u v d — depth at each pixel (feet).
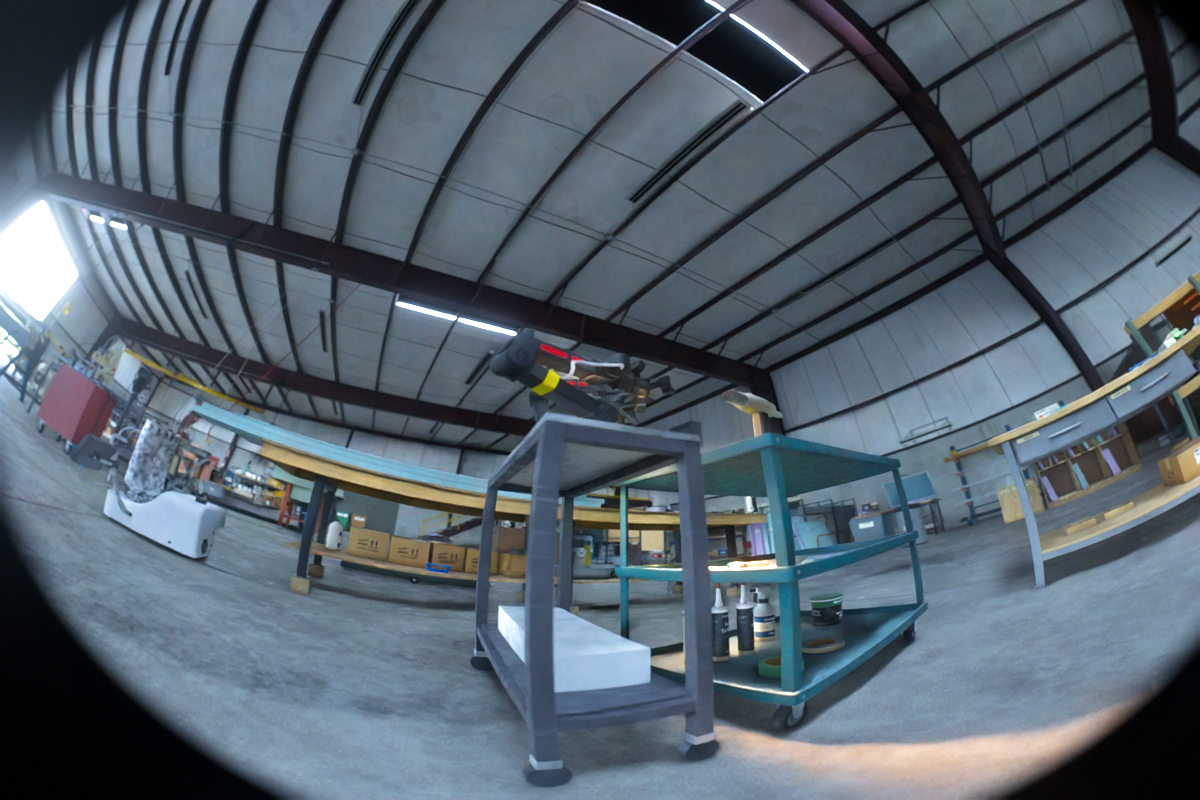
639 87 11.608
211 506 2.938
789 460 2.836
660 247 21.358
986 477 16.544
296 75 7.273
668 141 14.744
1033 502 9.055
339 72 8.137
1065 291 15.690
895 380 26.077
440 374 33.790
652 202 18.312
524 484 3.856
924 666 1.392
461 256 20.309
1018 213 17.450
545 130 13.646
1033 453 3.132
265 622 1.467
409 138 12.590
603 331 26.573
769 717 1.213
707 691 1.155
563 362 2.789
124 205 6.066
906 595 4.215
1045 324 16.832
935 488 19.154
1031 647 0.837
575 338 24.605
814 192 17.716
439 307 24.818
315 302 21.847
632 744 0.956
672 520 7.899
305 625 1.882
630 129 14.022
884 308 28.895
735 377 33.205
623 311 27.105
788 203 18.525
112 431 9.251
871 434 25.792
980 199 13.804
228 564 2.636
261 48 4.858
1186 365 1.327
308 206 14.422
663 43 9.935
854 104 12.264
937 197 17.290
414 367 32.083
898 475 3.690
